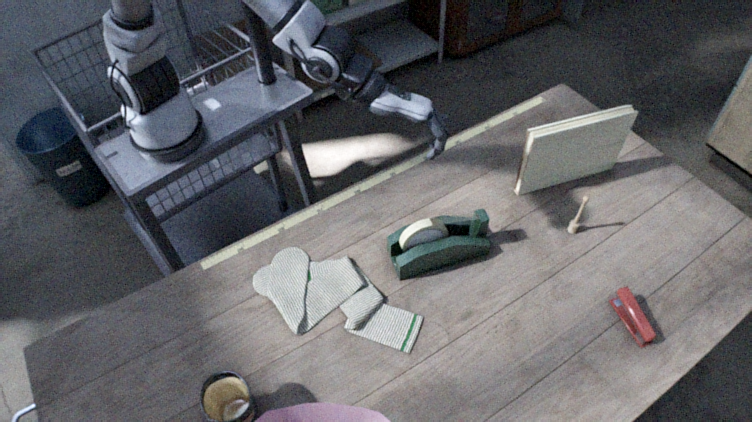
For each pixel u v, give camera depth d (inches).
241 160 62.25
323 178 89.95
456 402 34.33
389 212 45.44
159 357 37.46
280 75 52.74
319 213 45.76
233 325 38.96
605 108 98.68
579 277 40.12
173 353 37.63
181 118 43.86
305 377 36.04
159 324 39.26
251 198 79.66
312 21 29.97
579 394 34.11
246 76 52.97
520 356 36.19
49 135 85.89
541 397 34.17
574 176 46.48
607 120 41.52
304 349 37.44
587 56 110.30
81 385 36.16
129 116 42.51
